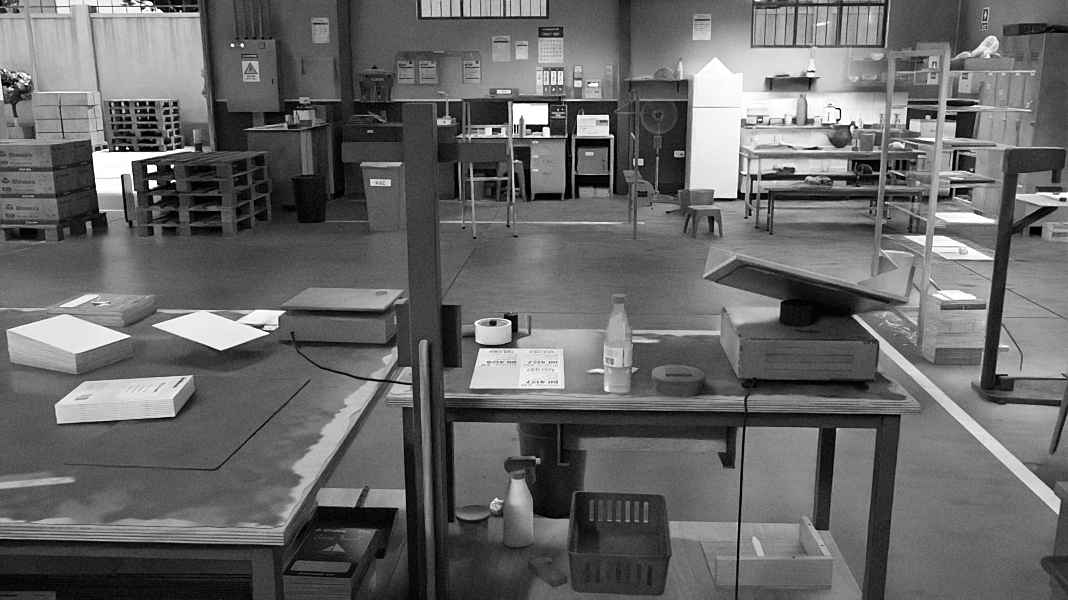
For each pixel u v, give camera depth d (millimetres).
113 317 2733
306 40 11435
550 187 10996
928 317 4923
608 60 11312
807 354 2163
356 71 11491
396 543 2665
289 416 2019
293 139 9888
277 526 1529
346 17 11251
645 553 2601
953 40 11064
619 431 2282
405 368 2348
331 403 2098
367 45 11413
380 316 2549
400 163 8827
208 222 8669
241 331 2458
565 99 11444
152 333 2666
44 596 2112
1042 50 8238
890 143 9327
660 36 11218
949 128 10941
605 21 11210
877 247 5852
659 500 2696
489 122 11554
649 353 2464
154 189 8824
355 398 2129
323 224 9411
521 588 2431
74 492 1655
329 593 2178
